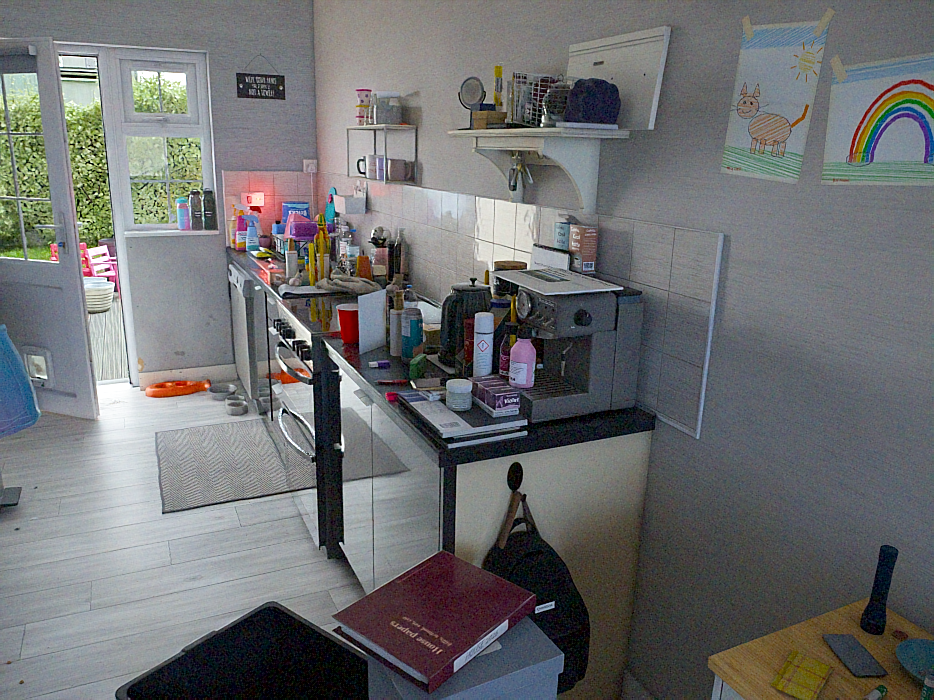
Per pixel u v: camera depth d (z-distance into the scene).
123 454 3.653
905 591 1.256
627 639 2.024
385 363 2.171
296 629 1.921
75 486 3.299
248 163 4.533
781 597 1.515
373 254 3.794
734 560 1.631
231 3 4.255
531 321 1.812
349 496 2.399
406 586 1.448
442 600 1.406
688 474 1.746
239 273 4.178
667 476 1.818
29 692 2.051
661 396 1.799
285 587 2.592
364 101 3.460
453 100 2.747
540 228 2.247
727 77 1.515
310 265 3.334
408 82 3.143
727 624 1.670
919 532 1.223
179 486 3.318
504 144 2.062
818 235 1.352
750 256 1.507
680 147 1.664
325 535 2.707
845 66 1.265
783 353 1.453
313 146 4.678
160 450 3.700
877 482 1.288
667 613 1.868
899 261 1.212
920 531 1.221
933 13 1.118
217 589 2.568
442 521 1.647
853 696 1.056
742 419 1.571
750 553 1.585
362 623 1.331
